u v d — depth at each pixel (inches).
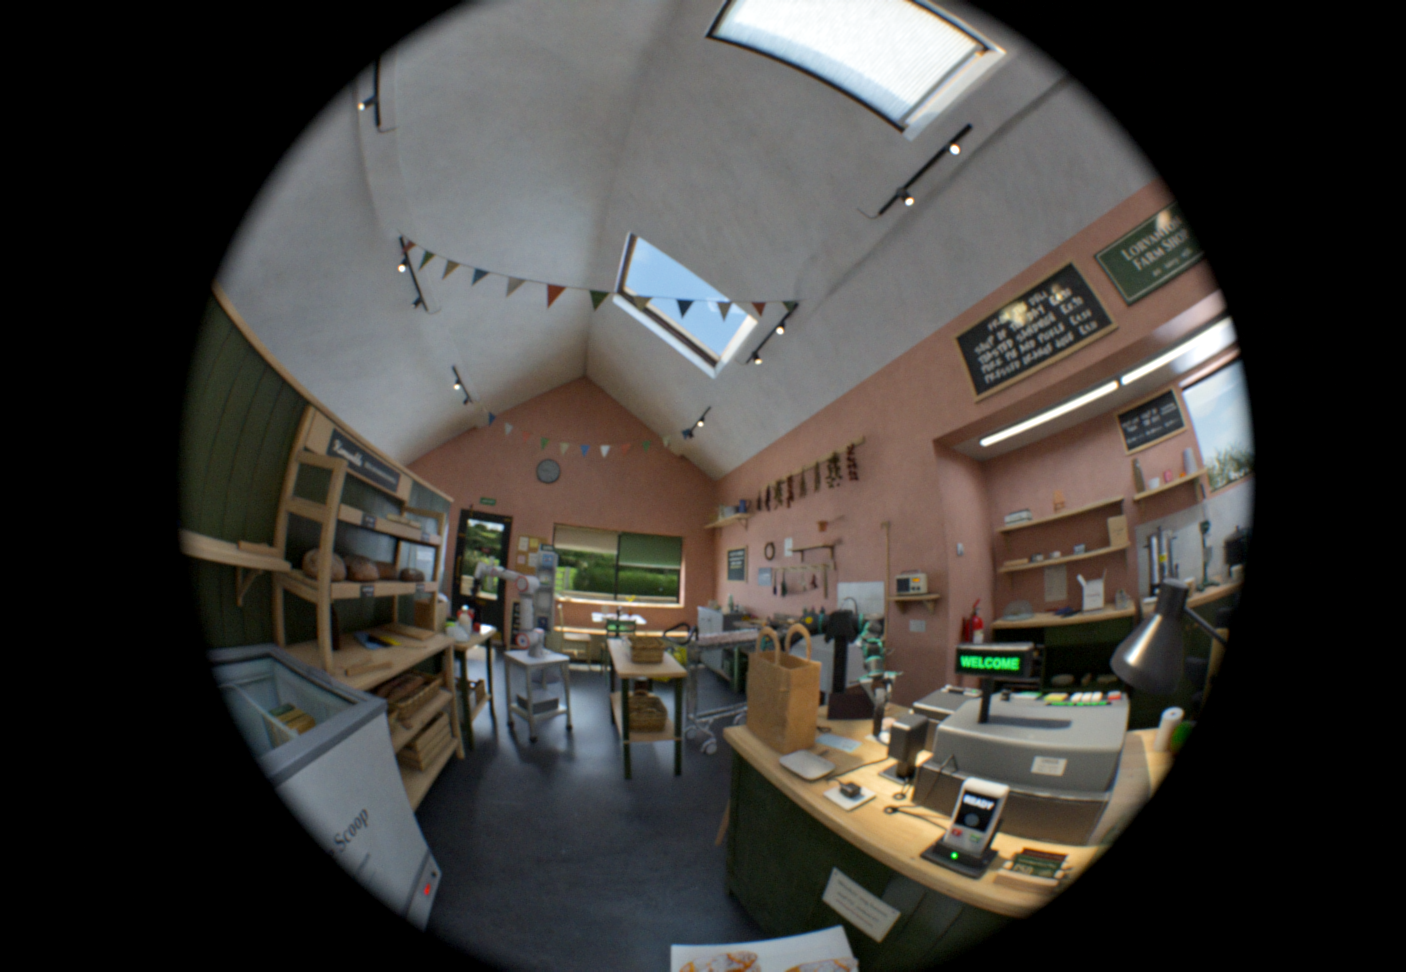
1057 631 48.90
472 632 71.96
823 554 124.38
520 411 204.22
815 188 67.63
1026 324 51.88
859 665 82.23
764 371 139.27
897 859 8.30
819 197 69.48
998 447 84.05
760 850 20.96
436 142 33.60
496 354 146.16
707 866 28.74
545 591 130.39
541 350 170.41
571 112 52.06
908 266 72.04
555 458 206.63
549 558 134.75
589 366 216.60
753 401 158.41
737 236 93.82
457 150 41.44
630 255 130.34
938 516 78.68
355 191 25.32
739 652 134.87
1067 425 62.15
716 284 115.20
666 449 239.39
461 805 28.26
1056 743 7.21
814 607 117.12
